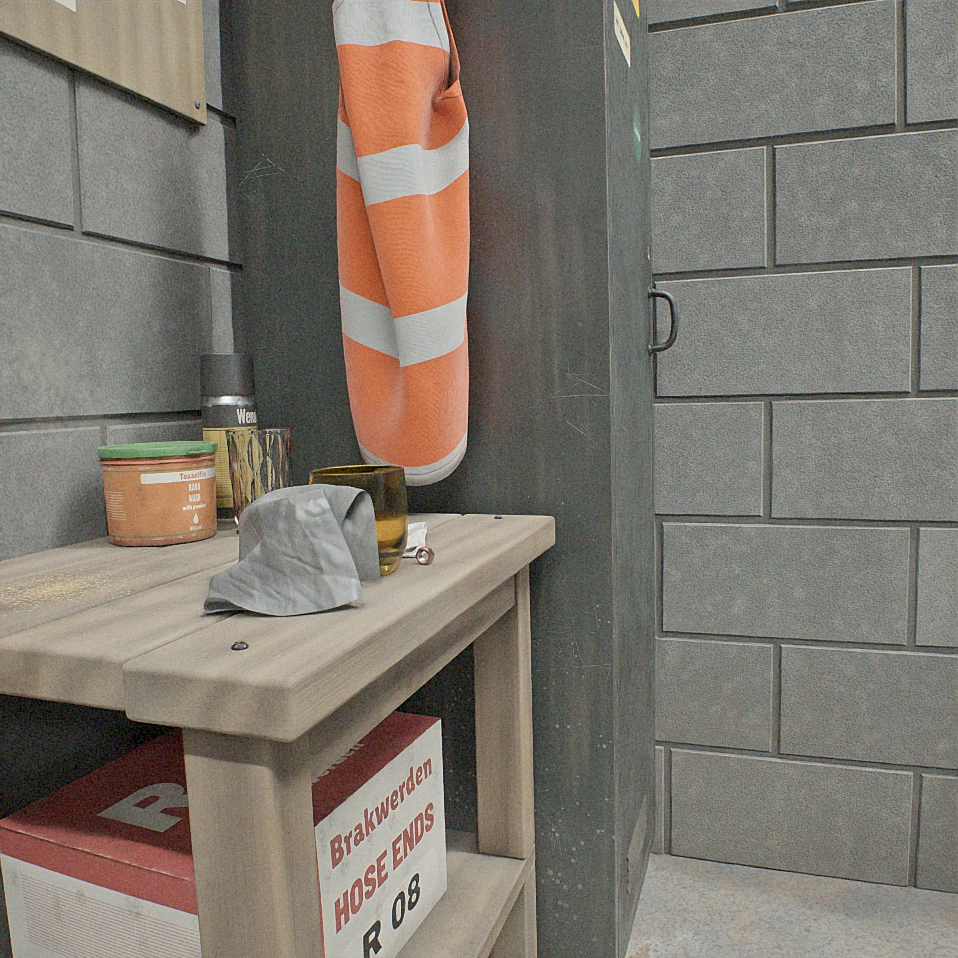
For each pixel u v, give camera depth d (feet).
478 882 2.982
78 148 2.807
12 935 2.233
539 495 3.270
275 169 3.501
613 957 3.372
